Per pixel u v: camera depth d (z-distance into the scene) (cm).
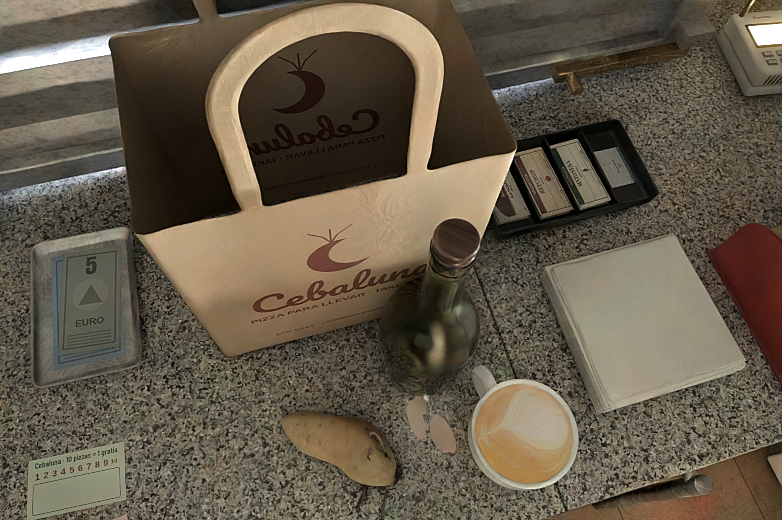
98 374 61.6
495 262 70.3
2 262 67.7
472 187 45.9
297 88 56.4
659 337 64.1
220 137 32.7
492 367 64.9
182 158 60.8
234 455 59.9
